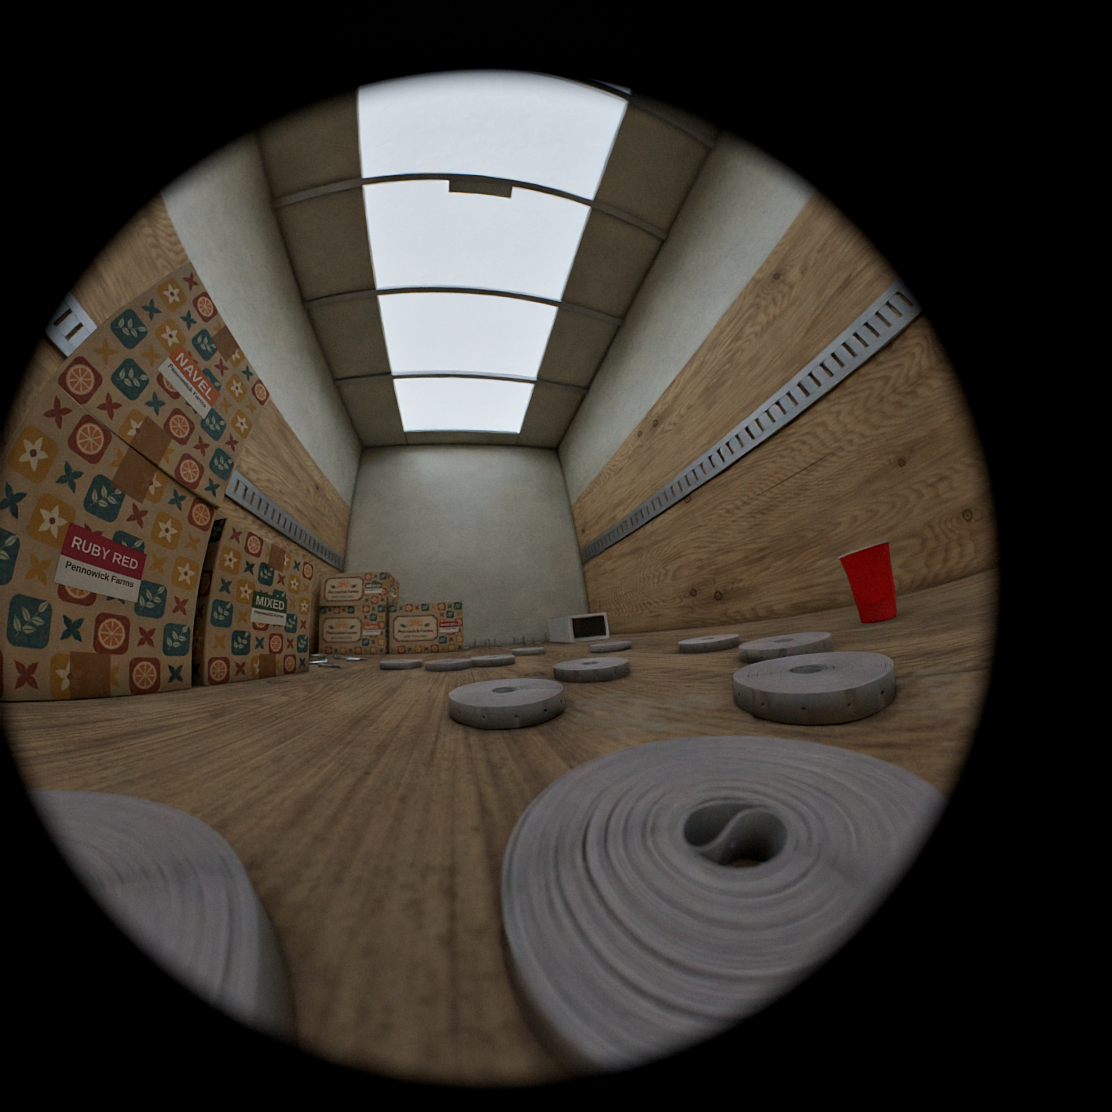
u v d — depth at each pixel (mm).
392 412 1700
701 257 367
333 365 1182
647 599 1231
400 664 574
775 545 537
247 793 64
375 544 1806
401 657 1003
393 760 124
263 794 67
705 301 485
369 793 88
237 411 257
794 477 434
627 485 1329
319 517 1354
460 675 466
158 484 150
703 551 855
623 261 637
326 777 95
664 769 64
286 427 918
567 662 395
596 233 518
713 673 214
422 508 1934
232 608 300
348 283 706
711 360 596
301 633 498
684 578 969
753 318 348
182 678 183
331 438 1416
